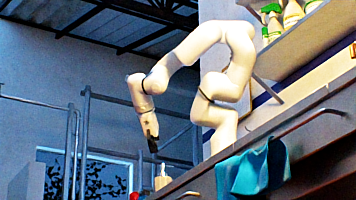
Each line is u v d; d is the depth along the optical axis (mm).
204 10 3401
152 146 2467
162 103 7740
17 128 6687
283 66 2533
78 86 7253
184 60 2303
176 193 2085
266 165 1562
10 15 7122
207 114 2273
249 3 2706
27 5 6778
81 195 5031
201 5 3445
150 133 2446
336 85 1489
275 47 2404
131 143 7301
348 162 1529
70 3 6554
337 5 2168
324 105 1531
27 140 6689
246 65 2233
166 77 2391
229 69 2271
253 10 2714
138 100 2403
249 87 2816
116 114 7355
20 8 6922
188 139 7719
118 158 7140
